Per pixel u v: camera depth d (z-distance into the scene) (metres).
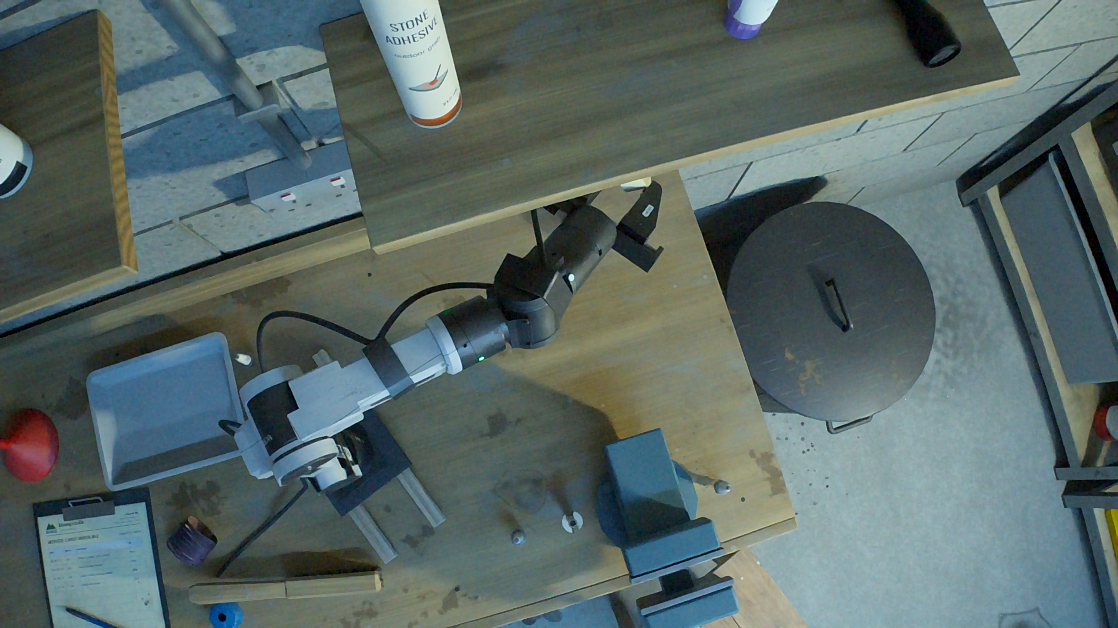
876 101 0.626
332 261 1.148
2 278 0.465
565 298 0.728
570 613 1.891
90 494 1.075
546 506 1.085
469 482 1.090
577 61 0.628
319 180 0.891
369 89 0.621
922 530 1.936
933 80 0.631
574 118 0.618
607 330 1.134
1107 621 1.883
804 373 1.478
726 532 1.081
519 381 1.118
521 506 1.085
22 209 0.474
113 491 1.076
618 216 1.167
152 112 0.668
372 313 1.134
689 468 1.098
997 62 0.637
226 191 0.880
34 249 0.469
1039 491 1.957
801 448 1.976
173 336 1.123
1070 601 1.896
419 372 0.677
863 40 0.637
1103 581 1.812
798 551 1.925
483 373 1.120
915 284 1.518
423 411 1.108
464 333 0.681
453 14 0.635
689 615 0.902
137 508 1.068
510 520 1.081
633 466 0.987
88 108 0.489
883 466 1.968
